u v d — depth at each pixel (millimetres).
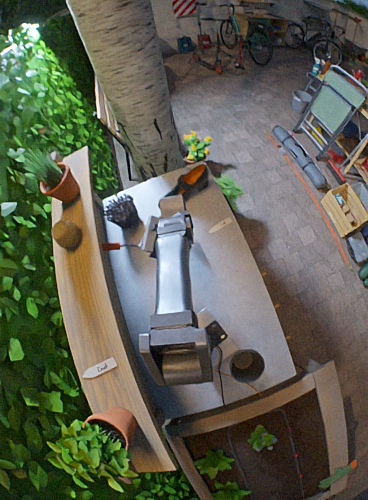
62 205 505
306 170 1621
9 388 260
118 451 188
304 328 1308
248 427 591
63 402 392
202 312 658
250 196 1706
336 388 526
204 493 433
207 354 223
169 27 2404
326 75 1123
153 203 832
